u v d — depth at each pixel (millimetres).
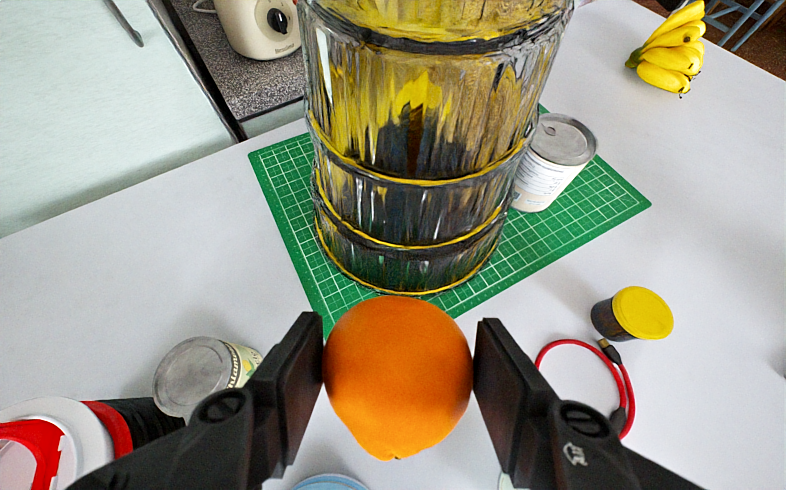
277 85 572
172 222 466
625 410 356
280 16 514
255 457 64
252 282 423
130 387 360
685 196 502
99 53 401
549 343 390
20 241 448
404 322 89
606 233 467
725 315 410
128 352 378
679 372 376
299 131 560
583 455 53
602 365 378
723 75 655
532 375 72
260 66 594
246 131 634
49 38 367
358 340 87
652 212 486
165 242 450
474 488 320
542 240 457
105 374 366
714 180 519
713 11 2443
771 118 593
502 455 78
